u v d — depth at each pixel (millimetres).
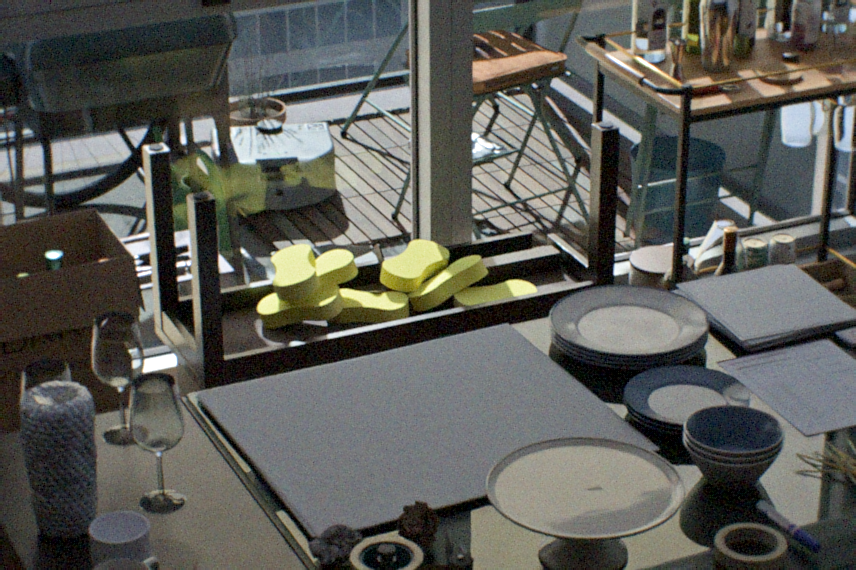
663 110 4690
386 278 4744
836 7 5027
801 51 4949
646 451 3124
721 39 4781
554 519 2967
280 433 3383
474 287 4778
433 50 4844
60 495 3095
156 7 4520
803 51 4949
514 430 3390
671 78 4648
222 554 3101
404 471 3277
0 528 3194
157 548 3117
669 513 2976
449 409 3453
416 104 4959
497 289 4772
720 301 3783
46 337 4286
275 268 4702
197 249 4310
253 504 3224
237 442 3357
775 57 4913
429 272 4801
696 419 3283
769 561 3032
